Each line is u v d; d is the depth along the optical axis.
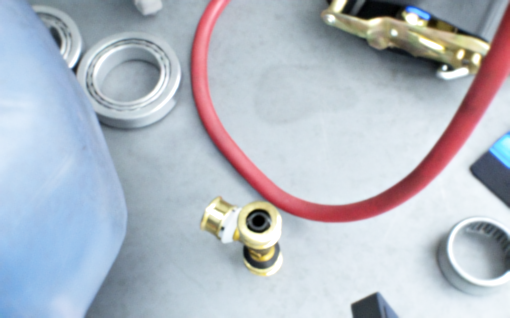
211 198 0.492
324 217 0.449
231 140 0.498
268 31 0.552
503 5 0.482
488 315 0.449
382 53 0.538
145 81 0.536
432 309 0.452
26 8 0.330
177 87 0.513
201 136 0.514
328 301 0.457
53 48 0.335
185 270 0.470
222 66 0.539
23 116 0.284
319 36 0.548
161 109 0.507
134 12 0.565
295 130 0.513
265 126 0.515
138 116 0.500
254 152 0.506
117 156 0.509
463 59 0.484
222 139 0.497
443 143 0.349
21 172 0.280
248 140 0.511
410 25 0.484
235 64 0.540
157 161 0.506
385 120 0.513
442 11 0.478
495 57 0.297
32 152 0.284
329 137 0.509
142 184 0.499
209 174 0.500
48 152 0.290
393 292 0.458
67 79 0.328
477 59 0.474
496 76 0.304
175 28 0.557
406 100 0.520
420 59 0.527
